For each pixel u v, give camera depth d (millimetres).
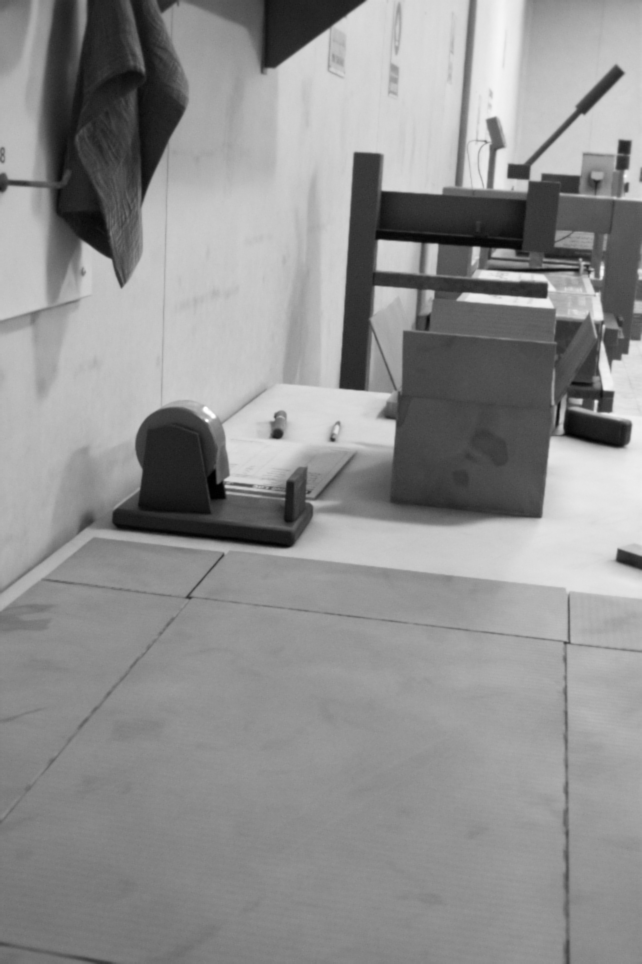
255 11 2050
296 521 1457
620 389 7612
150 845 802
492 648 1163
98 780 880
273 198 2326
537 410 1583
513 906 758
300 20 2112
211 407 2036
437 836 833
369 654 1132
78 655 1093
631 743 985
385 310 1722
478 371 1561
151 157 1315
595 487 1788
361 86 3193
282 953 701
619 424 2041
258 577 1319
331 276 3039
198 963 687
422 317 5183
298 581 1314
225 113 1935
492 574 1384
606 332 4484
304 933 720
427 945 715
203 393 1978
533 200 2628
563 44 14187
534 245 2650
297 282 2631
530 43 14250
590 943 725
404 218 2750
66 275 1331
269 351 2429
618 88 14194
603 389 3244
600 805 885
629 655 1163
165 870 775
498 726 1002
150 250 1643
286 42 2126
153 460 1463
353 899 756
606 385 3304
